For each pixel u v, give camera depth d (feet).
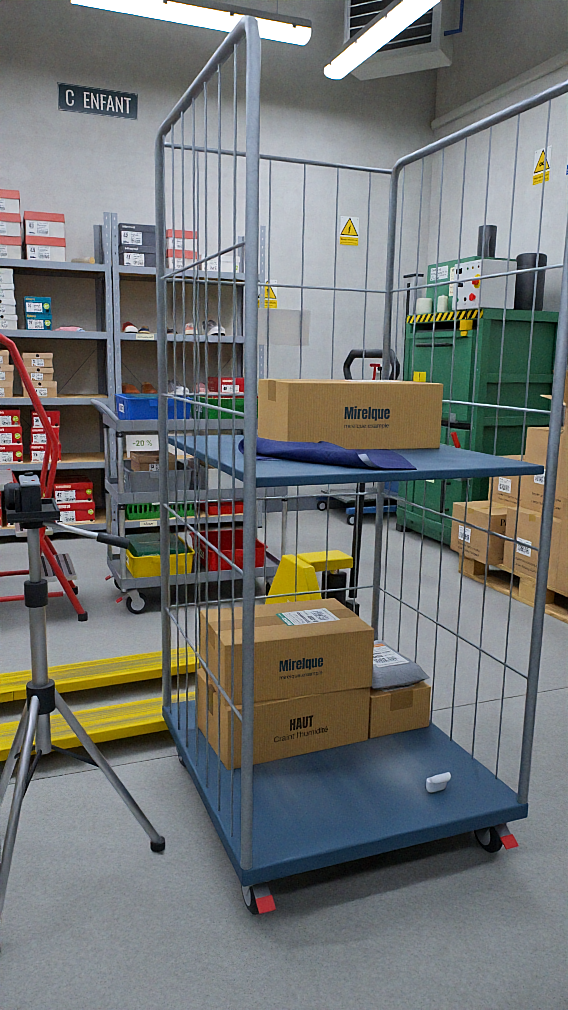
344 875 5.672
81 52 15.503
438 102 18.388
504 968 4.831
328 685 6.340
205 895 5.433
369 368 19.211
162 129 5.972
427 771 6.146
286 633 6.242
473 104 16.880
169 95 16.270
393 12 12.804
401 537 16.539
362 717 6.555
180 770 7.066
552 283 15.007
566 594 11.233
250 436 4.375
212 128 16.720
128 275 16.544
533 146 15.313
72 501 15.644
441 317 15.052
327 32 17.237
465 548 13.208
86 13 15.403
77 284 16.314
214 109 16.660
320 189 17.869
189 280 6.540
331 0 17.135
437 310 15.377
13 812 5.060
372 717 6.623
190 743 6.516
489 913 5.311
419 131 18.497
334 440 5.874
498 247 16.529
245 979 4.706
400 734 6.745
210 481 11.348
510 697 8.761
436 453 5.833
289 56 17.031
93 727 7.272
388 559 14.692
